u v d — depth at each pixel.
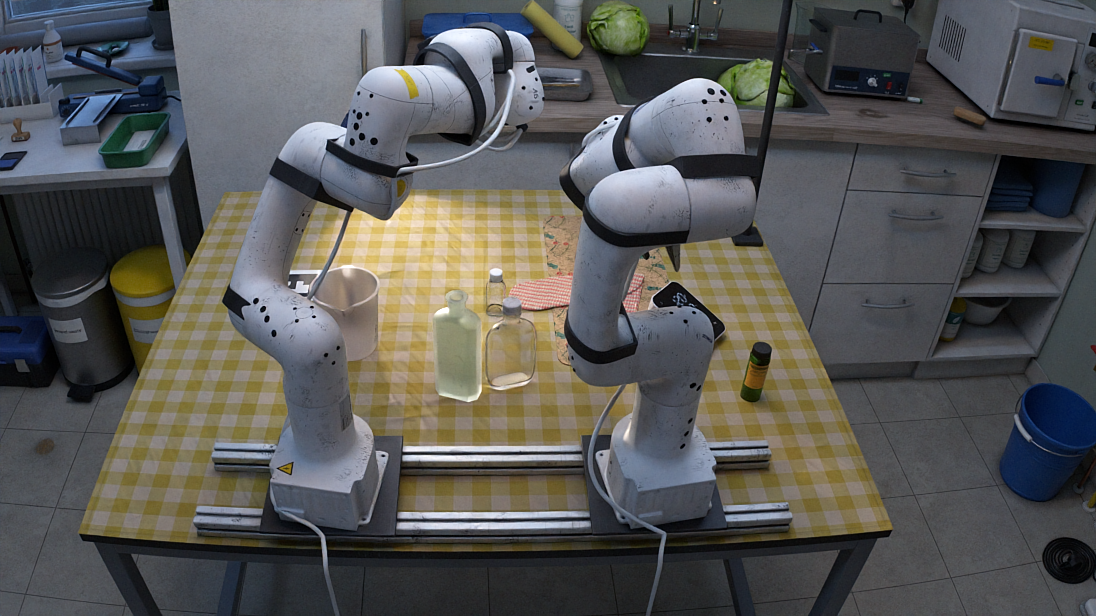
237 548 1.053
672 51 2.367
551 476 1.185
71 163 1.930
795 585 1.994
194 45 1.763
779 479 1.194
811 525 1.125
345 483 1.009
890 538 2.113
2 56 2.073
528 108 1.061
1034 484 2.169
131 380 2.464
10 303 2.623
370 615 1.880
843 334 2.463
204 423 1.225
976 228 2.262
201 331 1.400
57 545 1.930
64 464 2.158
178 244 2.091
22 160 1.947
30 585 1.814
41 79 2.129
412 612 1.896
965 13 2.220
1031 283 2.477
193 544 1.047
